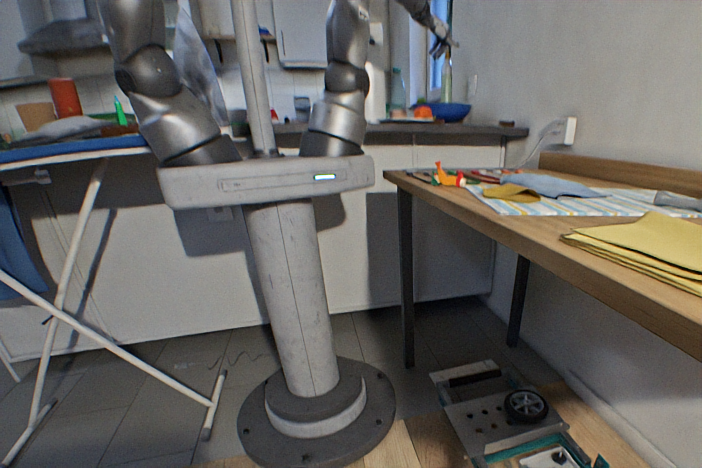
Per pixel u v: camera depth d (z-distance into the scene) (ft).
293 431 3.341
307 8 7.856
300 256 2.776
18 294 3.075
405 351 4.543
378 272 5.295
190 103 1.994
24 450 3.186
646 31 2.598
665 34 2.457
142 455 3.276
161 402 3.966
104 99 8.022
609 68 3.028
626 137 3.020
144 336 4.551
